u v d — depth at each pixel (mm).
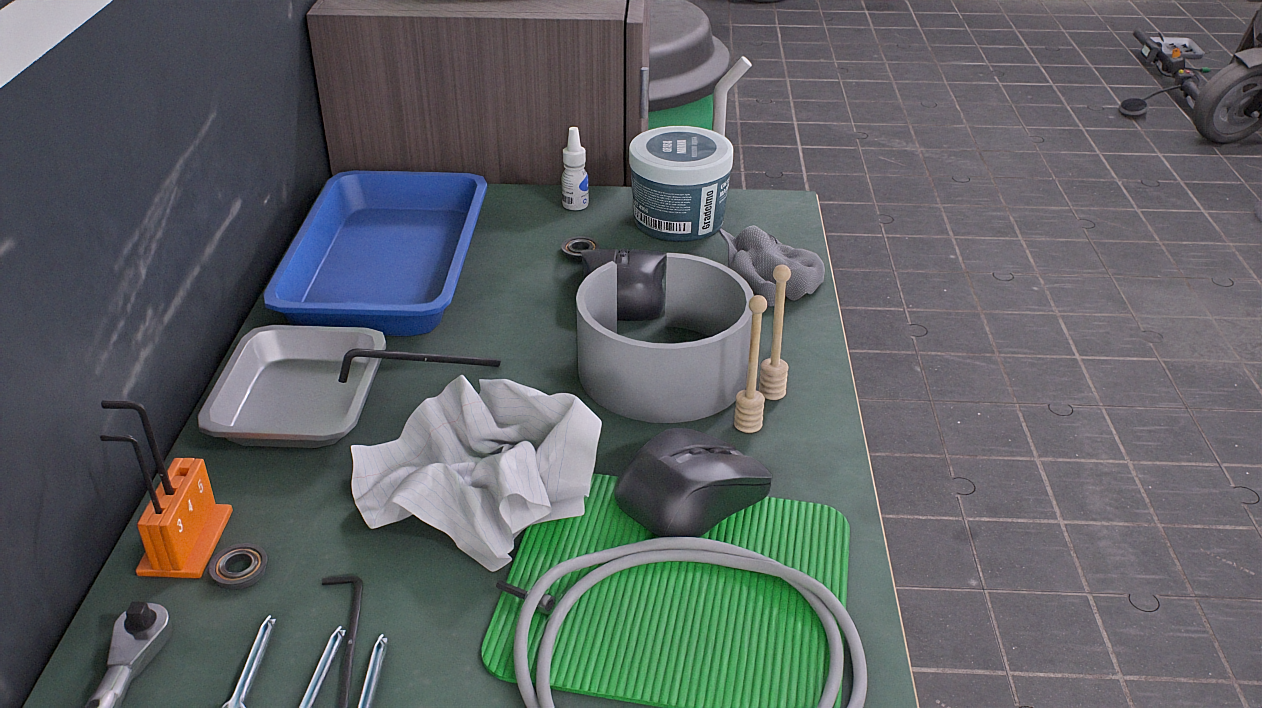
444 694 630
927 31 3987
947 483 2054
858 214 2887
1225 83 3079
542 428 792
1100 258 2711
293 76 1057
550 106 1115
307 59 1096
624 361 804
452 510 726
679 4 2137
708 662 644
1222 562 1895
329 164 1176
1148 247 2752
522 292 971
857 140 3252
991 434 2168
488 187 1131
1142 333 2449
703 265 885
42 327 644
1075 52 3823
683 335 918
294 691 631
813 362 888
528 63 1091
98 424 711
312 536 730
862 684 626
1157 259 2706
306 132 1099
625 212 1088
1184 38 3876
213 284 885
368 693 628
